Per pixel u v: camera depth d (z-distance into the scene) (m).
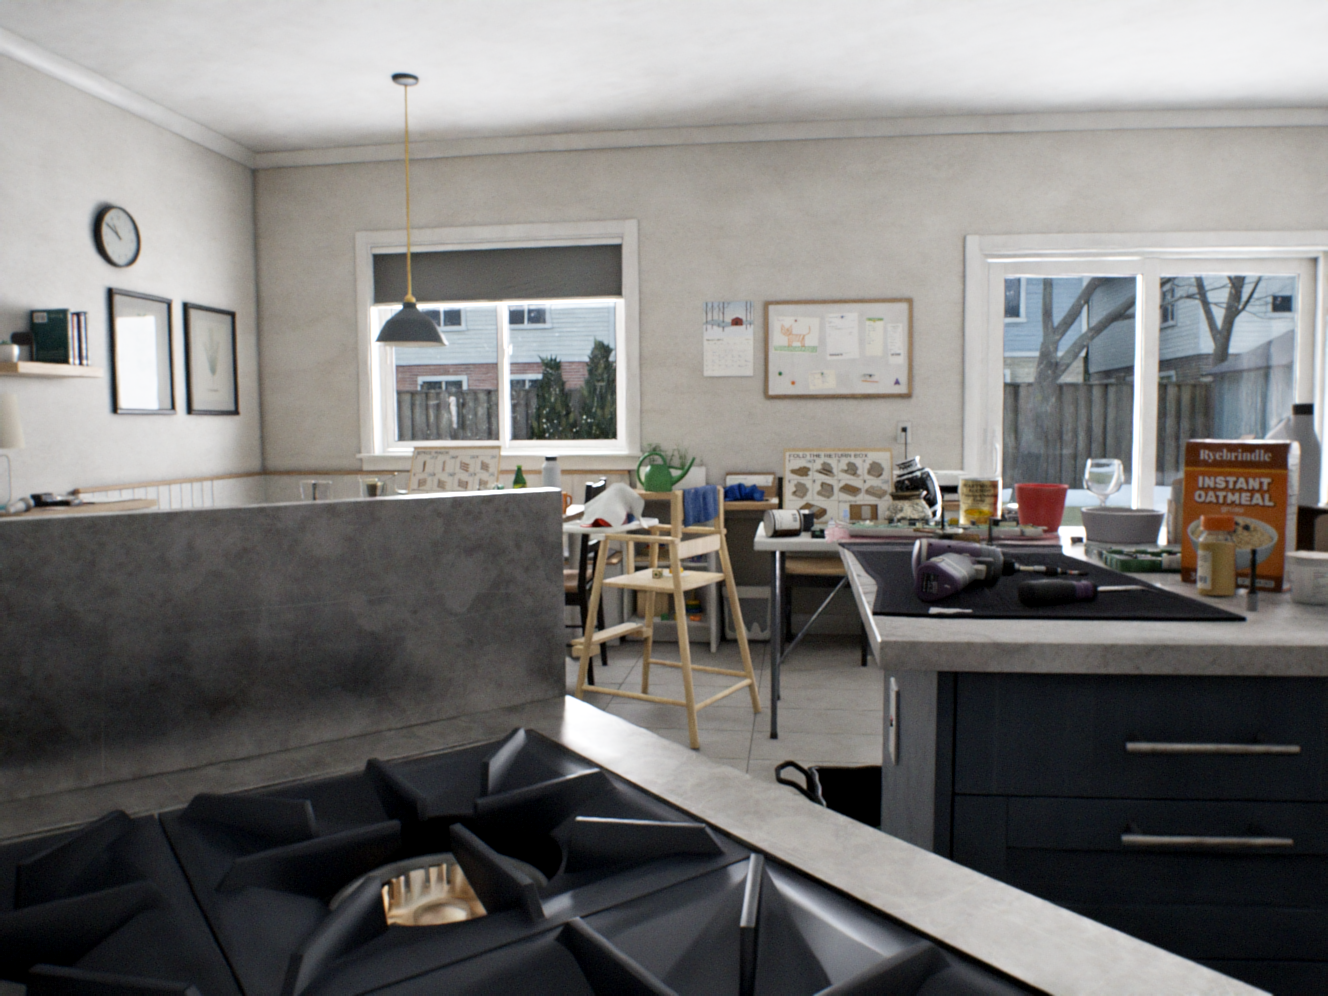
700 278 5.167
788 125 4.991
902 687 1.345
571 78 4.317
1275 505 1.224
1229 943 0.997
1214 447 1.278
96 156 4.183
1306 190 4.722
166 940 0.517
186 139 4.828
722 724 3.660
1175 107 4.686
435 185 5.318
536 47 3.949
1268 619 1.065
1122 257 4.934
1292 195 4.733
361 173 5.369
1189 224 4.813
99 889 0.592
